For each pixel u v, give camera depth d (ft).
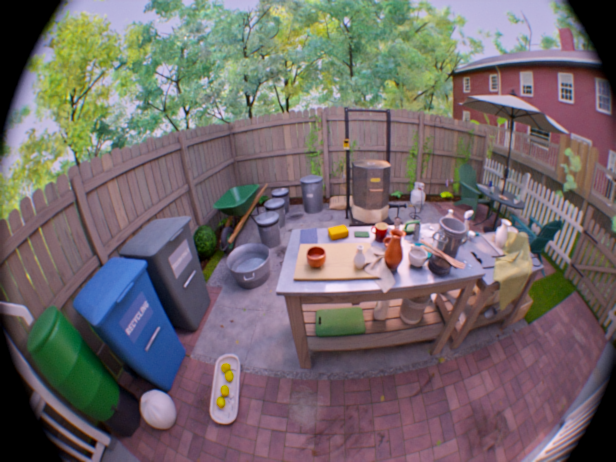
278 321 5.995
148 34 14.850
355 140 12.815
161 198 6.724
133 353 2.630
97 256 3.352
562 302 3.311
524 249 3.379
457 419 2.595
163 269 4.158
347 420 3.338
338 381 4.228
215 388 3.823
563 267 4.600
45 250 1.417
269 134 12.971
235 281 7.672
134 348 2.701
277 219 9.233
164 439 2.326
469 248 4.097
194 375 4.161
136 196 5.254
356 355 4.806
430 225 4.579
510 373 2.797
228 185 13.232
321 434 3.112
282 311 6.346
